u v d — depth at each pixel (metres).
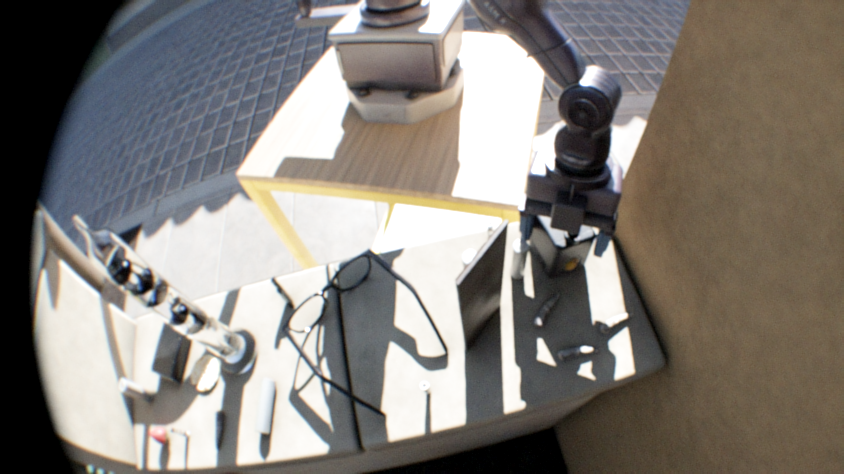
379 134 0.661
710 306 0.359
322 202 1.689
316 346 0.442
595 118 0.297
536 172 0.373
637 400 0.571
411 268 0.497
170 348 0.400
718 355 0.358
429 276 0.493
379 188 0.605
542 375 0.440
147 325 0.433
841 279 0.197
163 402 0.385
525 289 0.490
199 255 1.533
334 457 0.397
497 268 0.375
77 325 0.285
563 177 0.353
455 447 0.945
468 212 0.631
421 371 0.436
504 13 0.259
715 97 0.277
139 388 0.357
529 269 0.504
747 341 0.311
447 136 0.661
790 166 0.223
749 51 0.221
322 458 0.388
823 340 0.220
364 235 1.611
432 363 0.441
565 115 0.311
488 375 0.438
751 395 0.312
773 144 0.233
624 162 1.879
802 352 0.244
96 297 0.341
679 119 0.334
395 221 1.346
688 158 0.339
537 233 0.476
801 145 0.207
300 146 0.646
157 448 0.353
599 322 0.473
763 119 0.234
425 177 0.614
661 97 0.350
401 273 0.494
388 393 0.422
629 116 2.065
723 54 0.248
